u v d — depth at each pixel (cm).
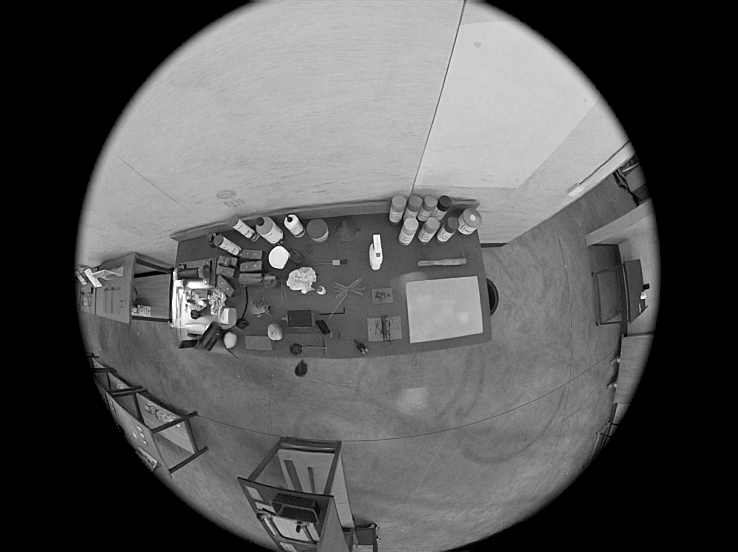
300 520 64.9
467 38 25.0
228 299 106.7
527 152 64.8
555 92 31.0
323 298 106.7
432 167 82.9
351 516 124.9
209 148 54.6
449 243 111.9
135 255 116.6
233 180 76.7
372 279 108.4
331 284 108.1
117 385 129.5
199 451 138.8
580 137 44.4
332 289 107.5
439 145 69.1
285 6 15.8
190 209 88.7
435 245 111.7
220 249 112.8
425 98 48.2
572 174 70.0
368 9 20.1
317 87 43.0
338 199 106.1
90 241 67.1
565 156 59.3
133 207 65.5
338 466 142.5
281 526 67.9
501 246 201.1
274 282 101.3
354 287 107.7
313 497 80.3
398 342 102.0
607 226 156.2
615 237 157.9
